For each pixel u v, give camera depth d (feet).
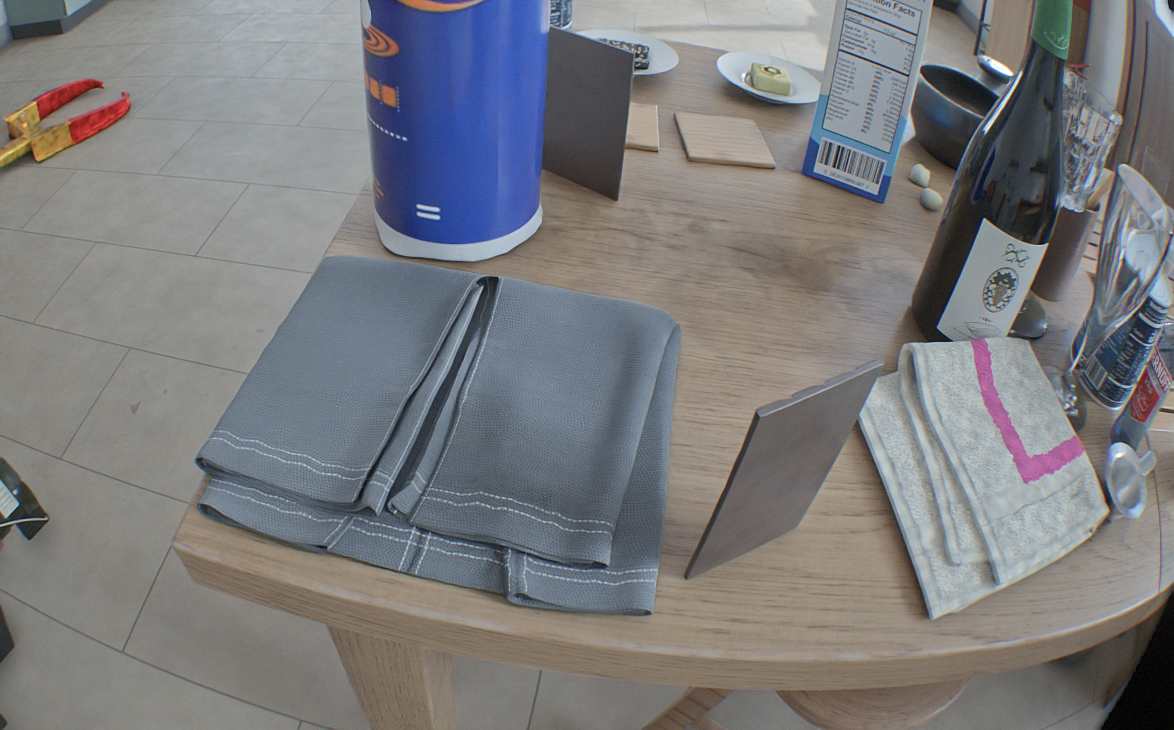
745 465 0.903
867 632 0.985
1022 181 1.114
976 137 1.228
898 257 1.710
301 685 3.094
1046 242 1.166
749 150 2.033
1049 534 0.994
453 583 1.100
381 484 1.173
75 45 9.156
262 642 3.254
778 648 0.989
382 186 1.634
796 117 2.253
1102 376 1.255
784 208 1.854
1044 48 0.987
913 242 1.761
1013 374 1.301
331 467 1.234
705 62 2.539
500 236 1.652
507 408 1.313
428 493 1.211
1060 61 0.974
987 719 2.513
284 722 2.940
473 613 1.069
